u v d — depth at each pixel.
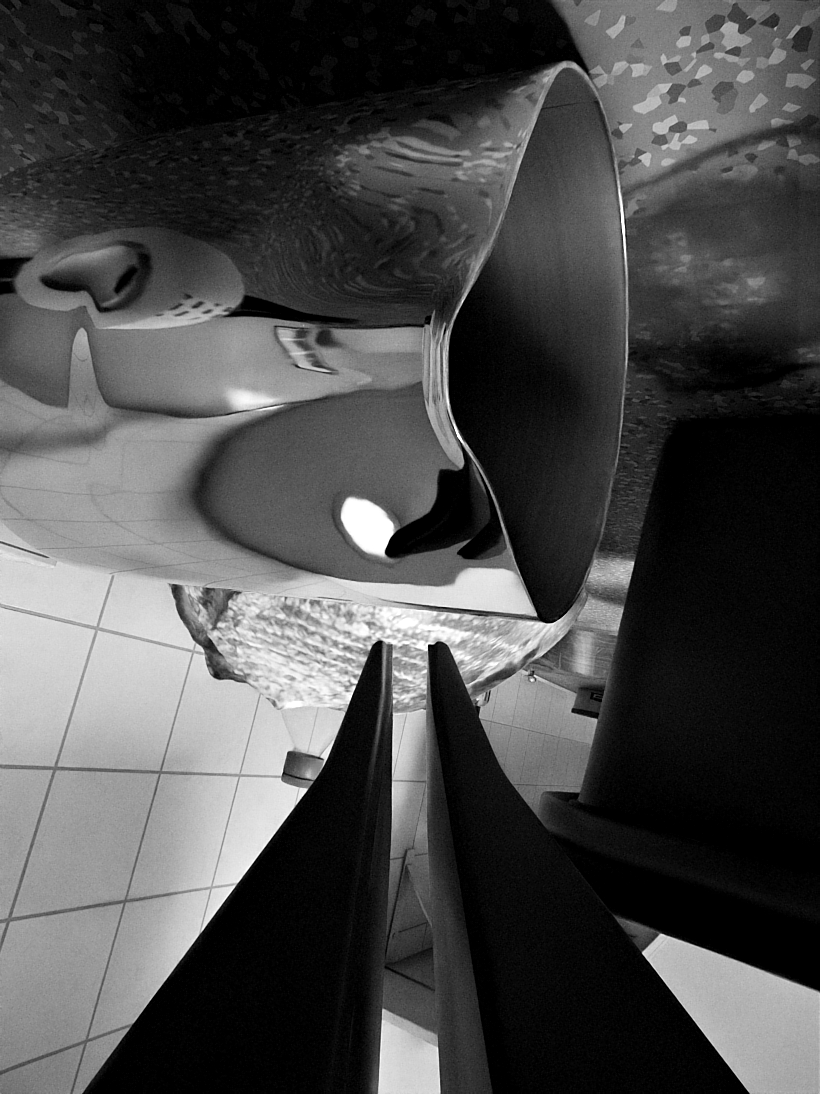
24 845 0.485
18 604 0.467
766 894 0.157
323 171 0.093
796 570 0.190
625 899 0.172
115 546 0.129
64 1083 0.530
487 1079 0.055
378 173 0.092
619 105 0.120
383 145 0.094
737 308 0.165
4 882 0.475
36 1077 0.510
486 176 0.085
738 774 0.177
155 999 0.058
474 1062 0.062
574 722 1.606
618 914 0.169
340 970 0.061
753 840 0.170
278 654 0.358
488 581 0.105
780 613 0.188
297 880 0.069
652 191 0.136
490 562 0.100
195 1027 0.056
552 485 0.156
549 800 0.196
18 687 0.472
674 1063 0.054
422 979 0.912
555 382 0.160
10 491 0.129
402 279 0.083
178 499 0.110
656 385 0.207
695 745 0.185
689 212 0.139
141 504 0.115
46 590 0.483
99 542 0.130
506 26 0.111
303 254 0.090
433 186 0.088
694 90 0.114
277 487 0.100
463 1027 0.069
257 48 0.125
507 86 0.094
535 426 0.162
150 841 0.580
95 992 0.546
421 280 0.082
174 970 0.061
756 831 0.170
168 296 0.098
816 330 0.165
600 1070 0.054
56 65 0.139
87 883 0.531
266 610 0.342
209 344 0.094
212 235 0.097
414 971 0.942
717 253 0.149
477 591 0.109
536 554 0.147
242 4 0.117
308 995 0.059
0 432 0.121
